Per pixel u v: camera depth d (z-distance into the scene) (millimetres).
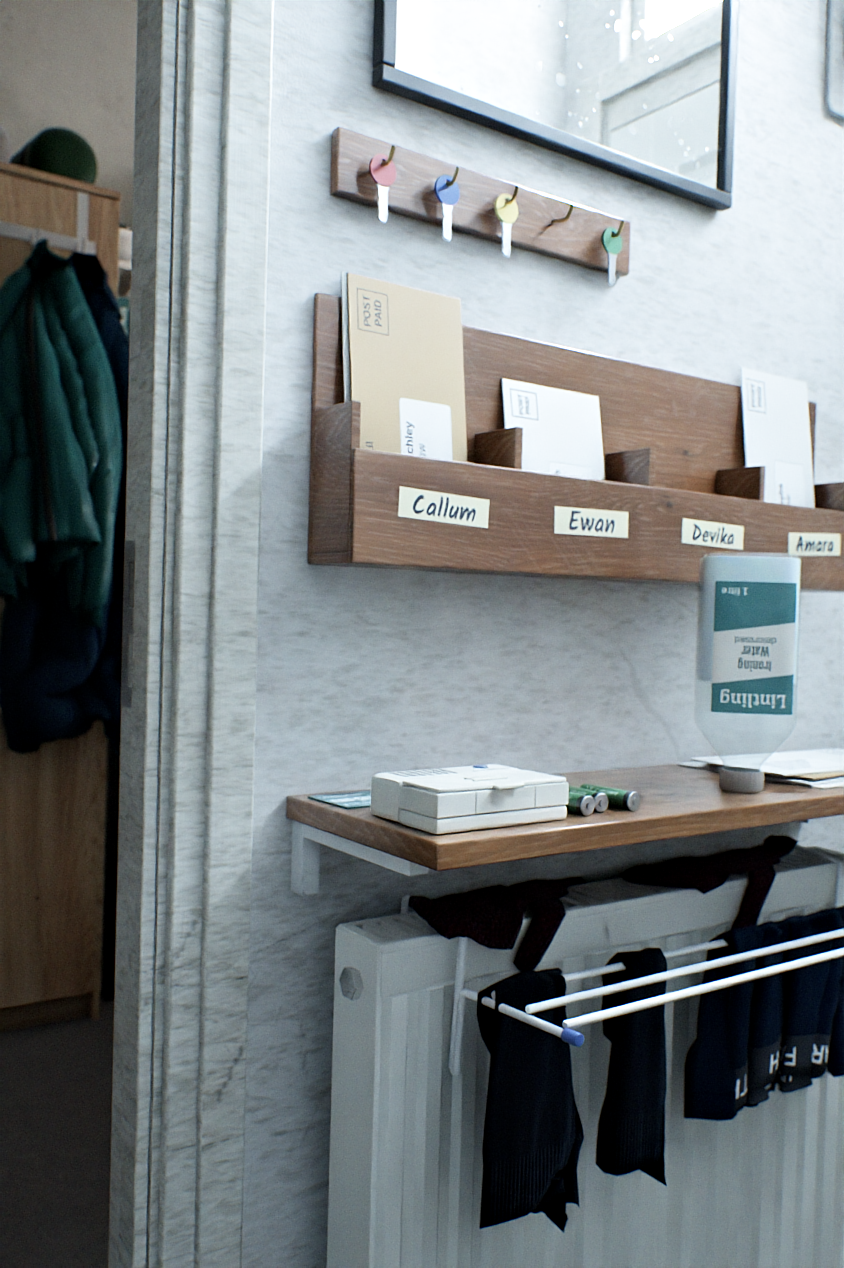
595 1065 914
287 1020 852
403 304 878
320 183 844
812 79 1191
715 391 1104
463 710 942
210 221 781
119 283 3069
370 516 800
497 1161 782
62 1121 2094
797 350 1191
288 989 852
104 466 2377
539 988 796
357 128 862
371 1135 790
